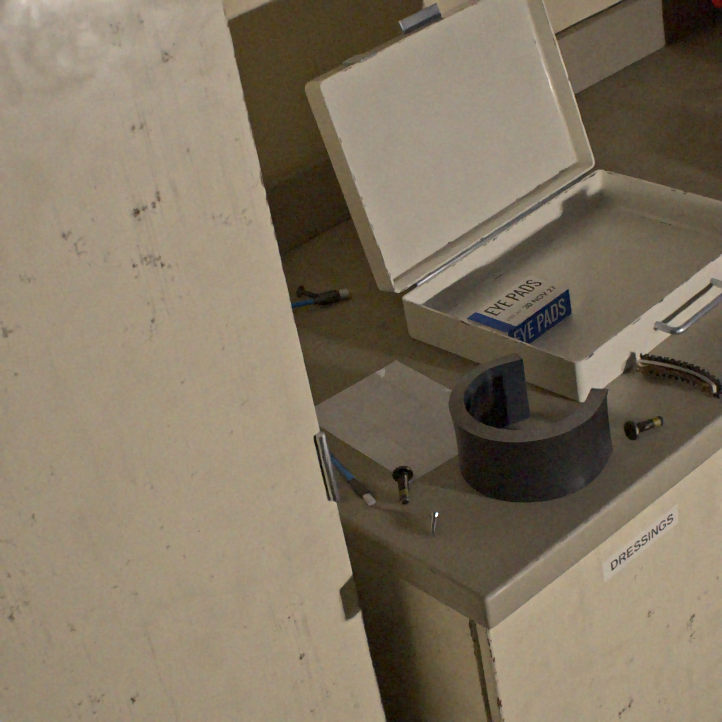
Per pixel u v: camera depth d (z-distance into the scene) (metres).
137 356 1.128
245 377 1.205
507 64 1.745
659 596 1.499
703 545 1.524
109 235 1.076
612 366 1.510
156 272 1.114
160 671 1.245
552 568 1.332
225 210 1.138
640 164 1.912
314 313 1.734
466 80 1.707
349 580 1.364
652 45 2.203
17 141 1.002
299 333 1.703
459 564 1.328
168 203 1.102
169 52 1.059
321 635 1.363
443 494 1.415
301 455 1.273
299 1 1.782
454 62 1.693
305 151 1.864
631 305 1.627
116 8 1.019
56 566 1.139
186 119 1.088
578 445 1.364
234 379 1.198
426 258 1.690
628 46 2.168
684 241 1.723
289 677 1.353
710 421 1.438
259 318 1.195
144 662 1.230
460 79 1.701
